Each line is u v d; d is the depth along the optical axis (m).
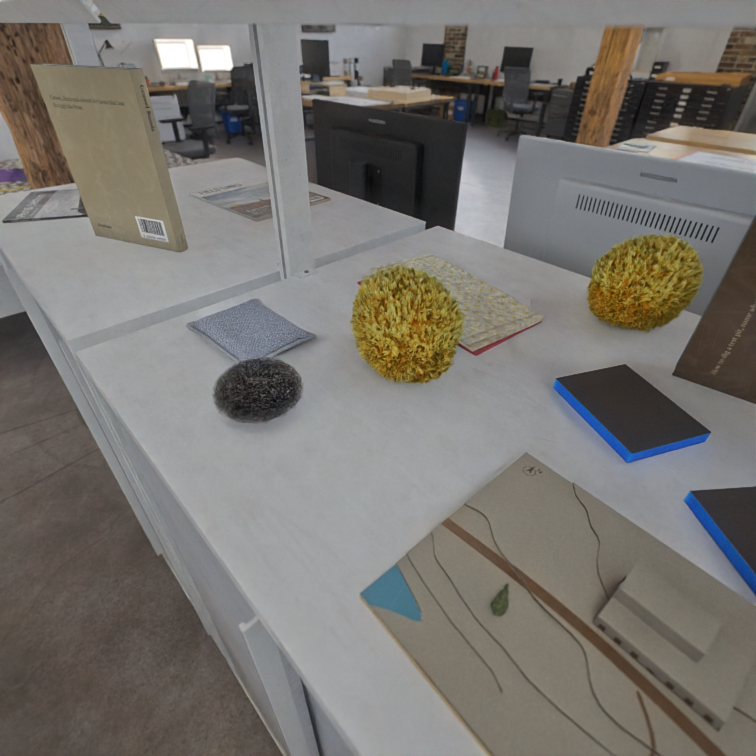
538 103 8.291
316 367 0.538
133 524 1.604
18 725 1.138
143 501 0.852
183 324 0.611
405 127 1.167
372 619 0.308
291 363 0.543
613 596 0.297
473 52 8.775
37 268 0.745
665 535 0.364
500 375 0.531
